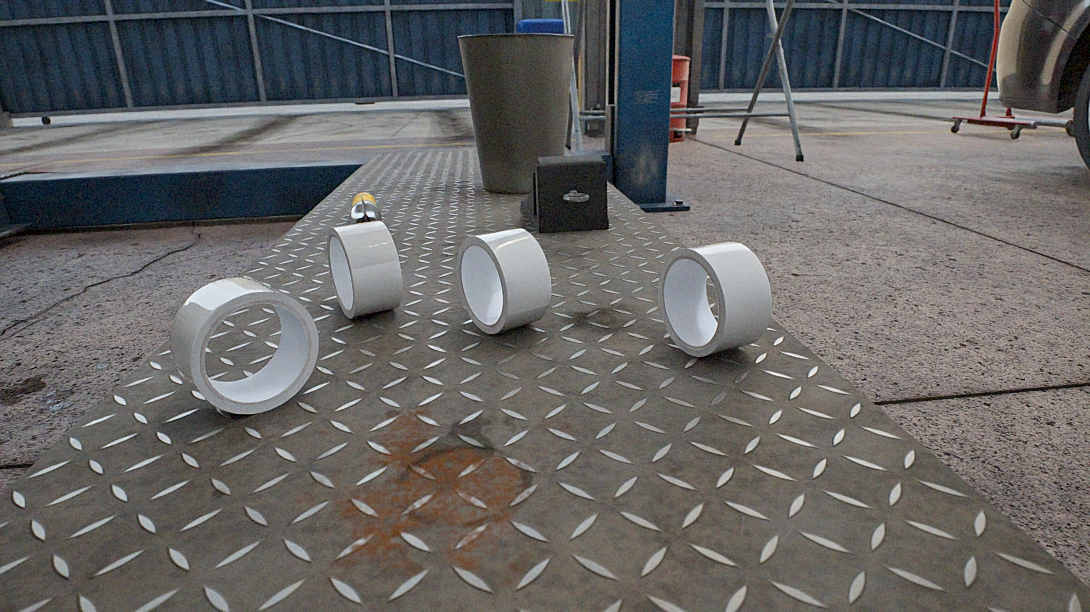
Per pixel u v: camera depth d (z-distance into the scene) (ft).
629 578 1.005
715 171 8.272
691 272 1.857
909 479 1.223
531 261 1.837
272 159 10.435
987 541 1.054
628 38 5.596
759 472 1.260
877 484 1.212
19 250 5.228
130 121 21.855
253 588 0.994
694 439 1.377
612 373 1.683
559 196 3.071
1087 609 0.908
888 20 24.043
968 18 24.333
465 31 22.589
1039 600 0.929
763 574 1.004
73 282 4.342
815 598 0.954
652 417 1.467
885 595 0.954
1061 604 0.920
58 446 1.386
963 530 1.082
